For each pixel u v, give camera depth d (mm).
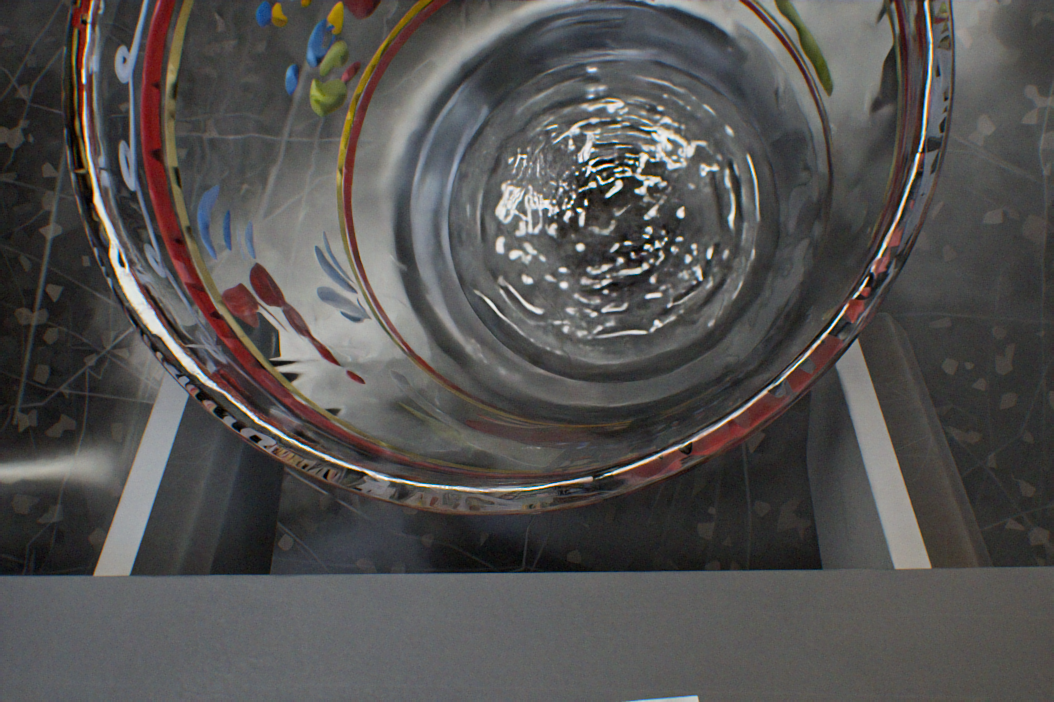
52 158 271
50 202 271
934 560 159
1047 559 247
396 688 130
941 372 251
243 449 181
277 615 136
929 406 184
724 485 254
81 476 266
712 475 254
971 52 254
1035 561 247
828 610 136
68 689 130
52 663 132
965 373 251
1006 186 252
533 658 133
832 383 192
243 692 130
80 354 268
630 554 255
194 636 135
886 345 193
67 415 267
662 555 254
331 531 261
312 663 132
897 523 164
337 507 261
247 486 183
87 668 132
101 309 268
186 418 181
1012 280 251
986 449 250
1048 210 251
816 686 130
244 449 181
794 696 129
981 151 253
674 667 132
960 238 252
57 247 270
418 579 140
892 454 174
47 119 272
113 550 161
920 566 158
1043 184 252
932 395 251
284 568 261
